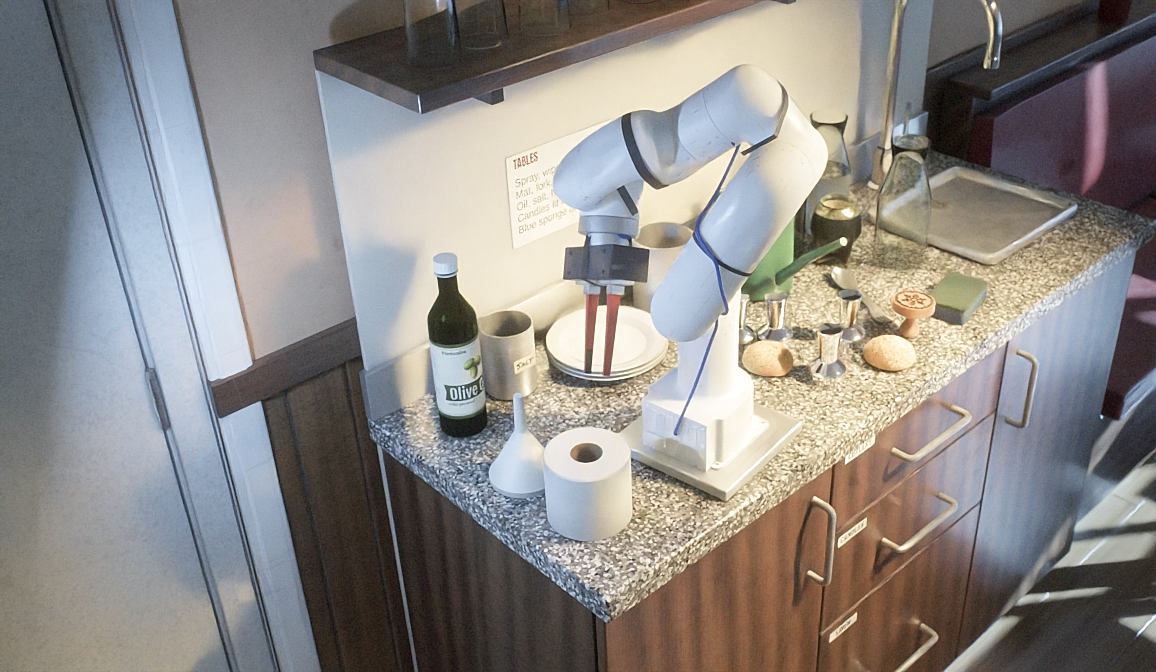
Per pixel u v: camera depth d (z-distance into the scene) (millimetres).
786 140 1320
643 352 1788
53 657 1538
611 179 1394
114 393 1462
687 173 1415
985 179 2297
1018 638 2482
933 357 1787
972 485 2054
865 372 1759
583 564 1426
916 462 1863
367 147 1534
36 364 1380
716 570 1558
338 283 1621
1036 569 2452
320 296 1608
